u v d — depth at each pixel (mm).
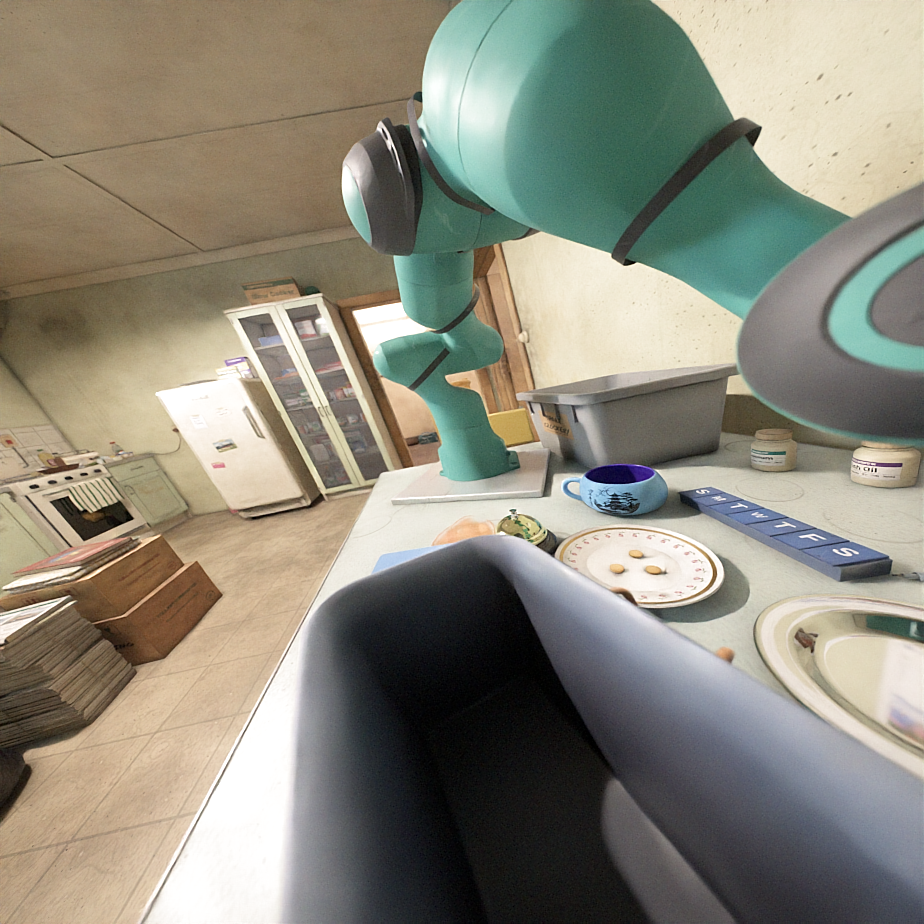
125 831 695
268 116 1491
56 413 2830
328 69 1335
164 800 741
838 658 202
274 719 235
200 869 162
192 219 2103
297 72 1324
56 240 2052
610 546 360
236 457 2472
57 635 1000
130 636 1173
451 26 179
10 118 1288
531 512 493
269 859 161
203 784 758
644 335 911
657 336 865
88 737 944
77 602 1073
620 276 923
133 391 2832
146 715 982
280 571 1735
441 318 492
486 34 158
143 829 693
